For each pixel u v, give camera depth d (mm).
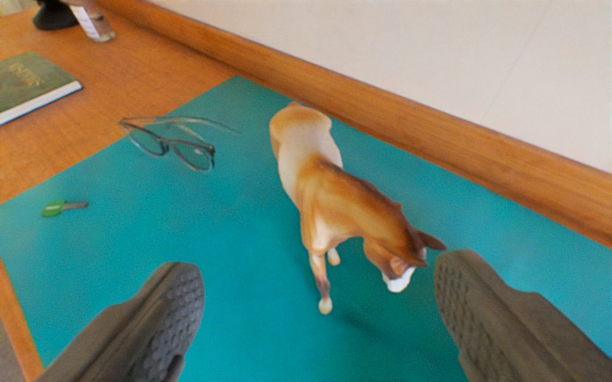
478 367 76
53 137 410
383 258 130
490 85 278
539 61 242
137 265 273
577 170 260
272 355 220
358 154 364
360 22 327
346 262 268
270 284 256
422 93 330
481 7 245
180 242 288
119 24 694
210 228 297
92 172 359
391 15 299
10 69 517
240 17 457
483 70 274
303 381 209
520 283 250
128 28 675
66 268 274
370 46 337
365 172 343
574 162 264
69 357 63
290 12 384
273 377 211
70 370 59
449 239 280
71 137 408
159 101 463
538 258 265
